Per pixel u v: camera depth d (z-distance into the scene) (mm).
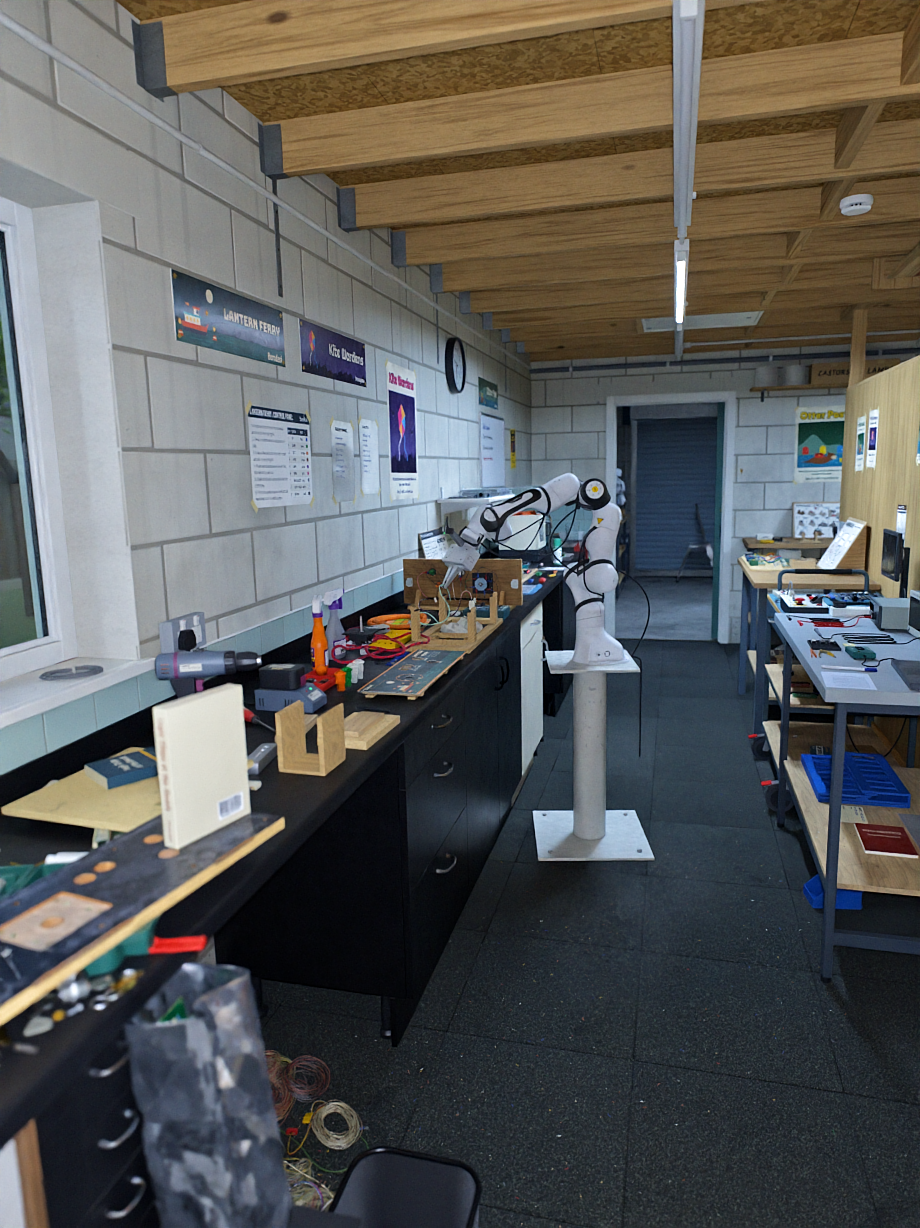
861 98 2053
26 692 1655
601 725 3269
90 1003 949
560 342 6301
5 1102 804
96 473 1878
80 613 1954
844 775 3145
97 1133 951
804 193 3148
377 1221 1592
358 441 3239
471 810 2727
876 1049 2131
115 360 1830
